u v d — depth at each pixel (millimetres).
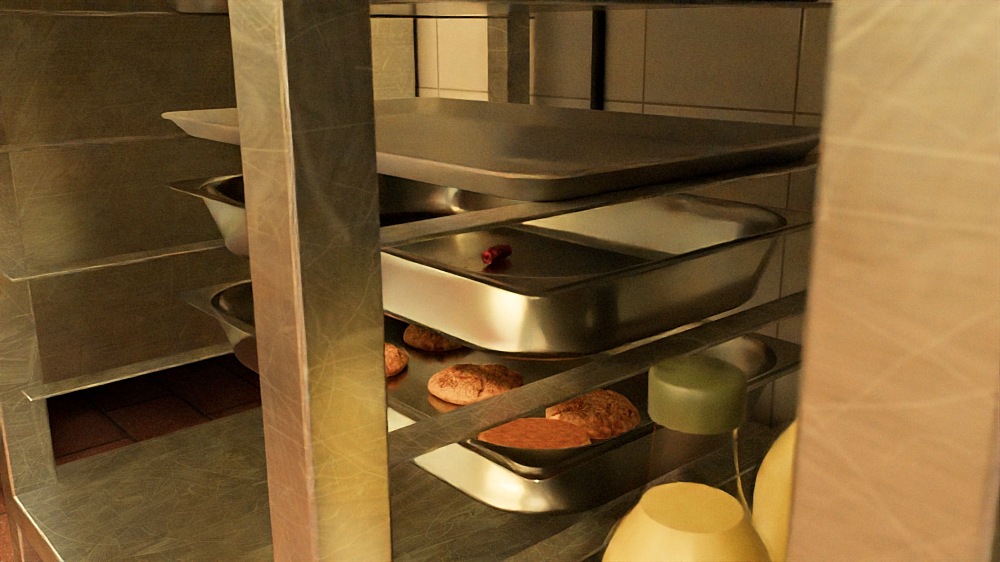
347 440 375
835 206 172
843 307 175
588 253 842
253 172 355
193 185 852
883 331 169
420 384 825
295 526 384
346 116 345
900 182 162
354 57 342
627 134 817
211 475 879
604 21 1094
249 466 896
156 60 1132
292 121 331
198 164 1192
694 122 775
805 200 936
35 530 791
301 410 360
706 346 605
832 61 168
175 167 1173
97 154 1108
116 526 790
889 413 171
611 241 849
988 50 147
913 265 163
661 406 332
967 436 161
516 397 521
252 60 339
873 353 172
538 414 758
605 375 553
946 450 164
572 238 883
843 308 175
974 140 151
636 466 614
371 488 388
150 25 1120
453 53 1323
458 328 588
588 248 859
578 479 581
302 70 329
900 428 170
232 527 786
